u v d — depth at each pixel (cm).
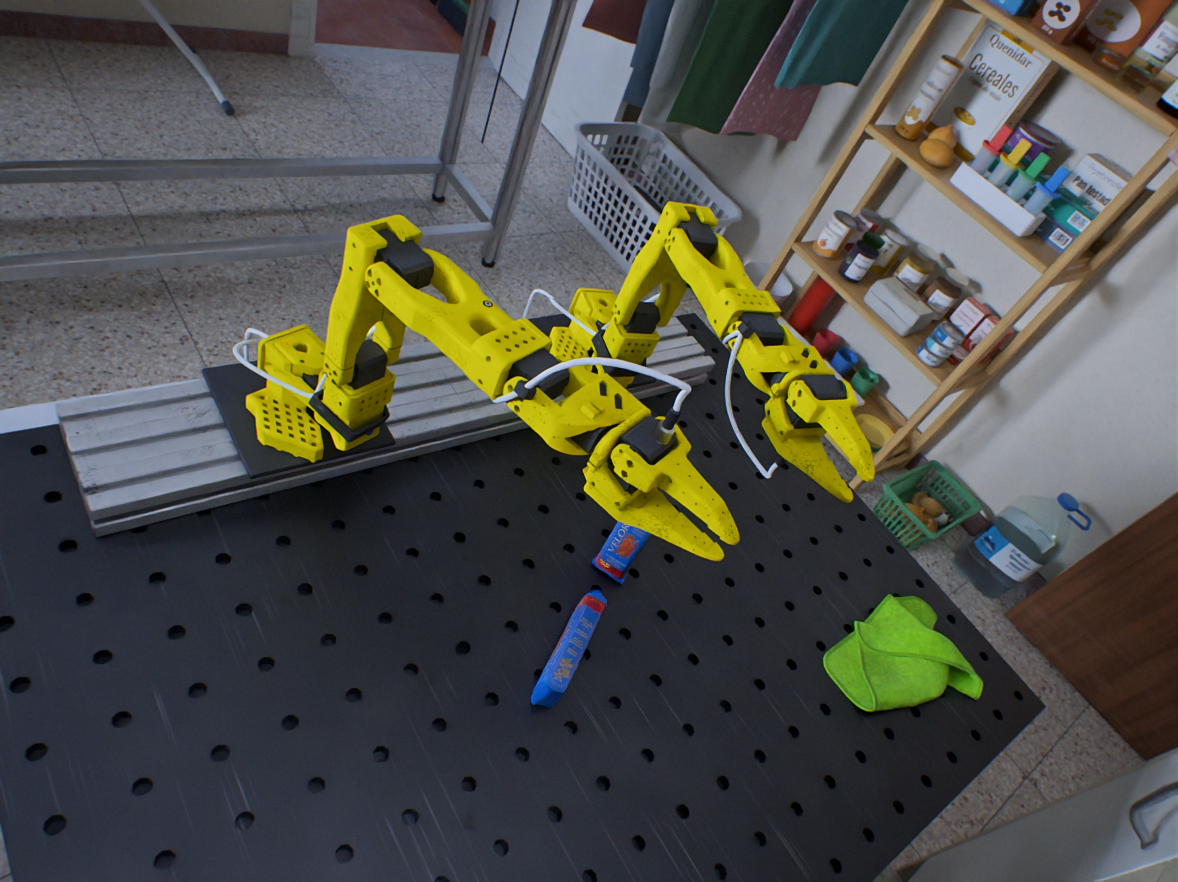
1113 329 182.8
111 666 57.1
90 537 62.8
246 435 68.9
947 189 174.5
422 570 71.4
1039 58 171.9
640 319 80.5
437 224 232.1
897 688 80.3
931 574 205.1
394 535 72.8
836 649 82.2
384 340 63.1
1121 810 97.2
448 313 51.6
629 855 61.0
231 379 72.4
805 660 80.1
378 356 62.9
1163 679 178.4
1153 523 171.3
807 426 59.3
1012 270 196.9
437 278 55.7
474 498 79.0
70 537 62.2
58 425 68.3
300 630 63.7
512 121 293.6
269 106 242.6
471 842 57.7
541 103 191.6
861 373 230.5
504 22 310.1
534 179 270.3
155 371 161.8
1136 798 97.4
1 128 193.9
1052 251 170.3
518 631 70.7
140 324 168.5
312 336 70.0
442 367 84.3
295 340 68.6
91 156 198.7
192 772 54.4
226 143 222.2
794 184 240.0
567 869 58.8
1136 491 187.3
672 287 78.3
